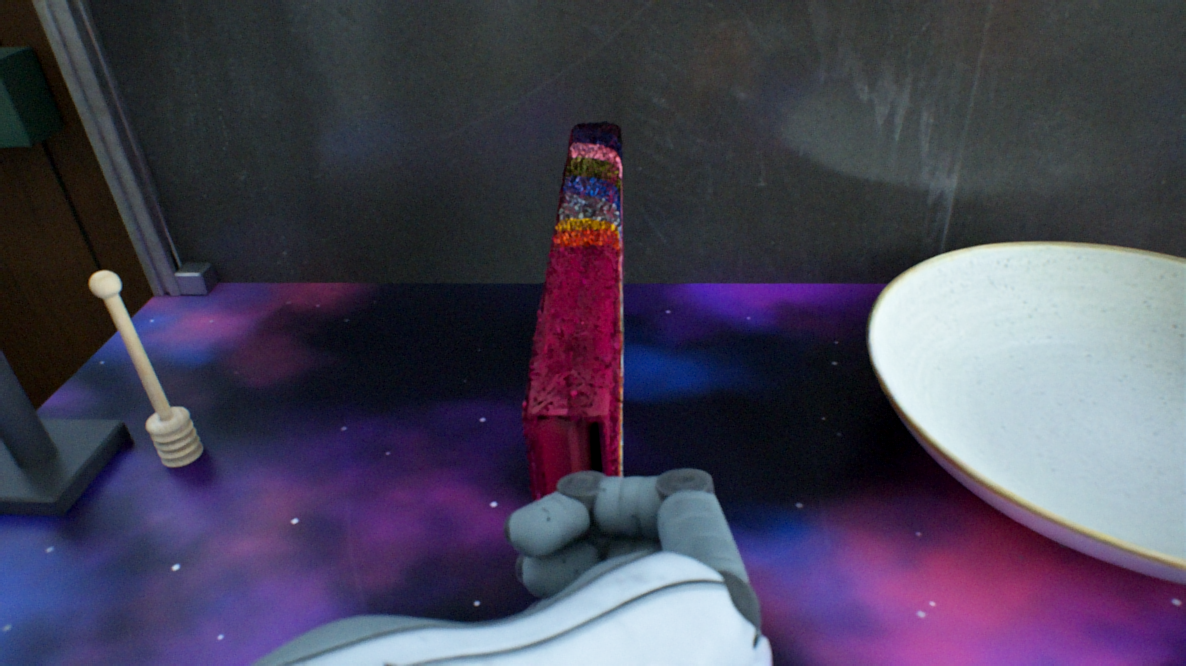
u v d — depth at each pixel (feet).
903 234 1.669
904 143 1.558
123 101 1.612
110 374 1.562
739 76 1.506
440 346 1.600
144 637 1.051
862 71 1.486
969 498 1.202
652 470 1.279
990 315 1.507
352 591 1.101
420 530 1.190
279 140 1.644
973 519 1.167
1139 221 1.617
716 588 0.419
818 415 1.377
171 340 1.657
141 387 1.521
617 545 0.587
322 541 1.179
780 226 1.678
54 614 1.087
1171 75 1.452
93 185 2.529
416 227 1.738
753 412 1.391
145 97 1.610
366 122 1.609
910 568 1.098
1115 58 1.442
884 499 1.207
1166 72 1.450
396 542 1.172
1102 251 1.511
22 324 2.874
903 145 1.561
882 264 1.713
